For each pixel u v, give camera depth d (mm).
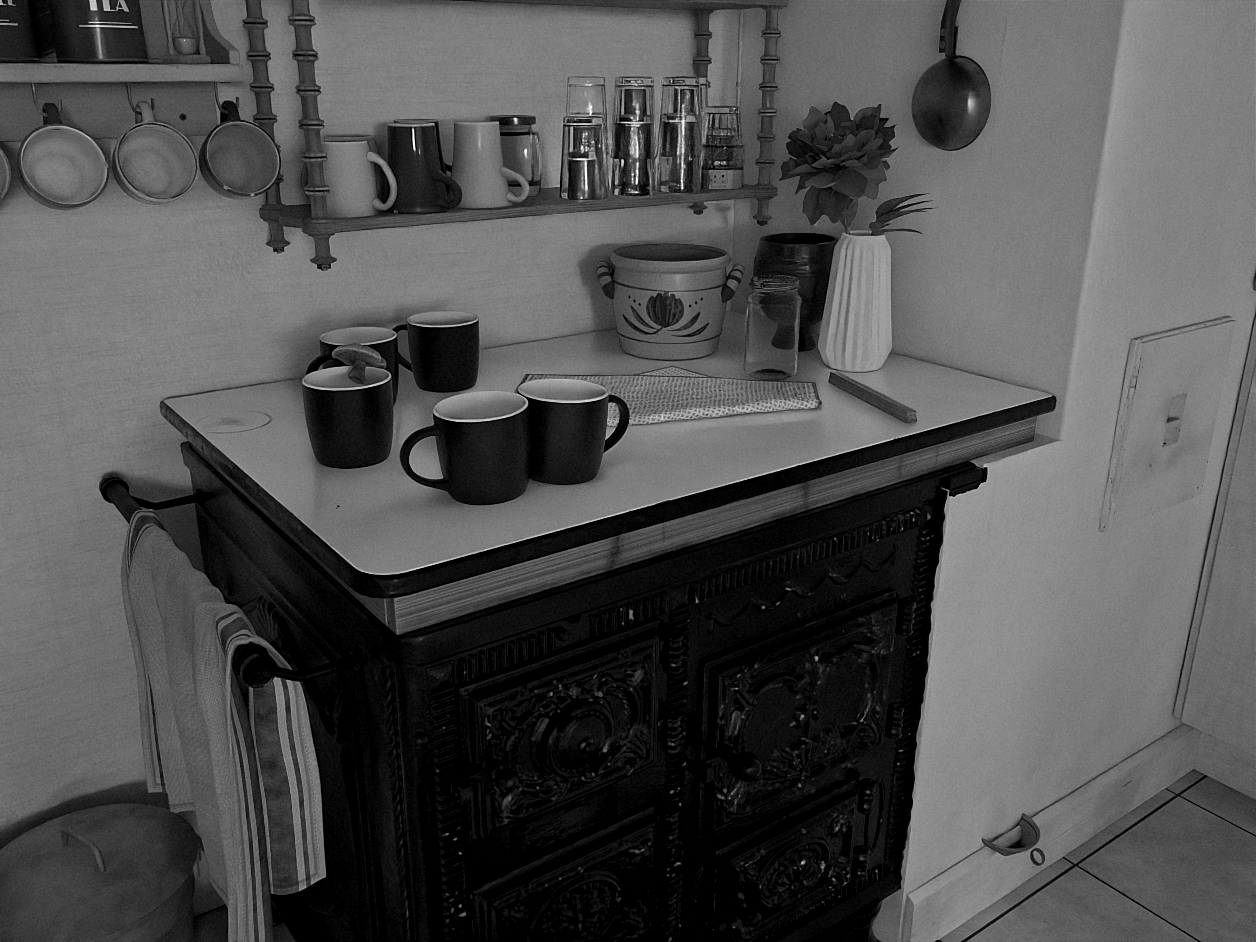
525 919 1076
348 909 1215
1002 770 1578
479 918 1055
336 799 1167
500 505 1042
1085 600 1579
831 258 1545
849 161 1366
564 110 1590
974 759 1521
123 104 1241
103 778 1467
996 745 1547
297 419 1290
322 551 960
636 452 1186
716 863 1257
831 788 1360
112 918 1237
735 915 1284
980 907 1623
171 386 1375
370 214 1293
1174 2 1290
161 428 1383
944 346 1540
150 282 1325
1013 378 1459
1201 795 1891
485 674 980
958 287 1501
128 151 1214
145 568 1185
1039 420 1440
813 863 1342
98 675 1424
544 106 1569
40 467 1312
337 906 1250
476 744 982
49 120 1129
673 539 1084
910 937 1524
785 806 1313
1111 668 1689
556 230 1640
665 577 1077
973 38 1407
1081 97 1306
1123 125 1301
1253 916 1621
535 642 1004
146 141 1219
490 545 955
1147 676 1775
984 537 1376
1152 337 1461
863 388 1375
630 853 1142
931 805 1487
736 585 1150
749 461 1161
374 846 1083
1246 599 1720
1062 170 1344
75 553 1364
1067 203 1347
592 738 1036
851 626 1258
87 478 1347
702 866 1251
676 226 1770
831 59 1603
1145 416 1496
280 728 1013
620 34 1609
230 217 1358
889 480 1261
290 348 1451
